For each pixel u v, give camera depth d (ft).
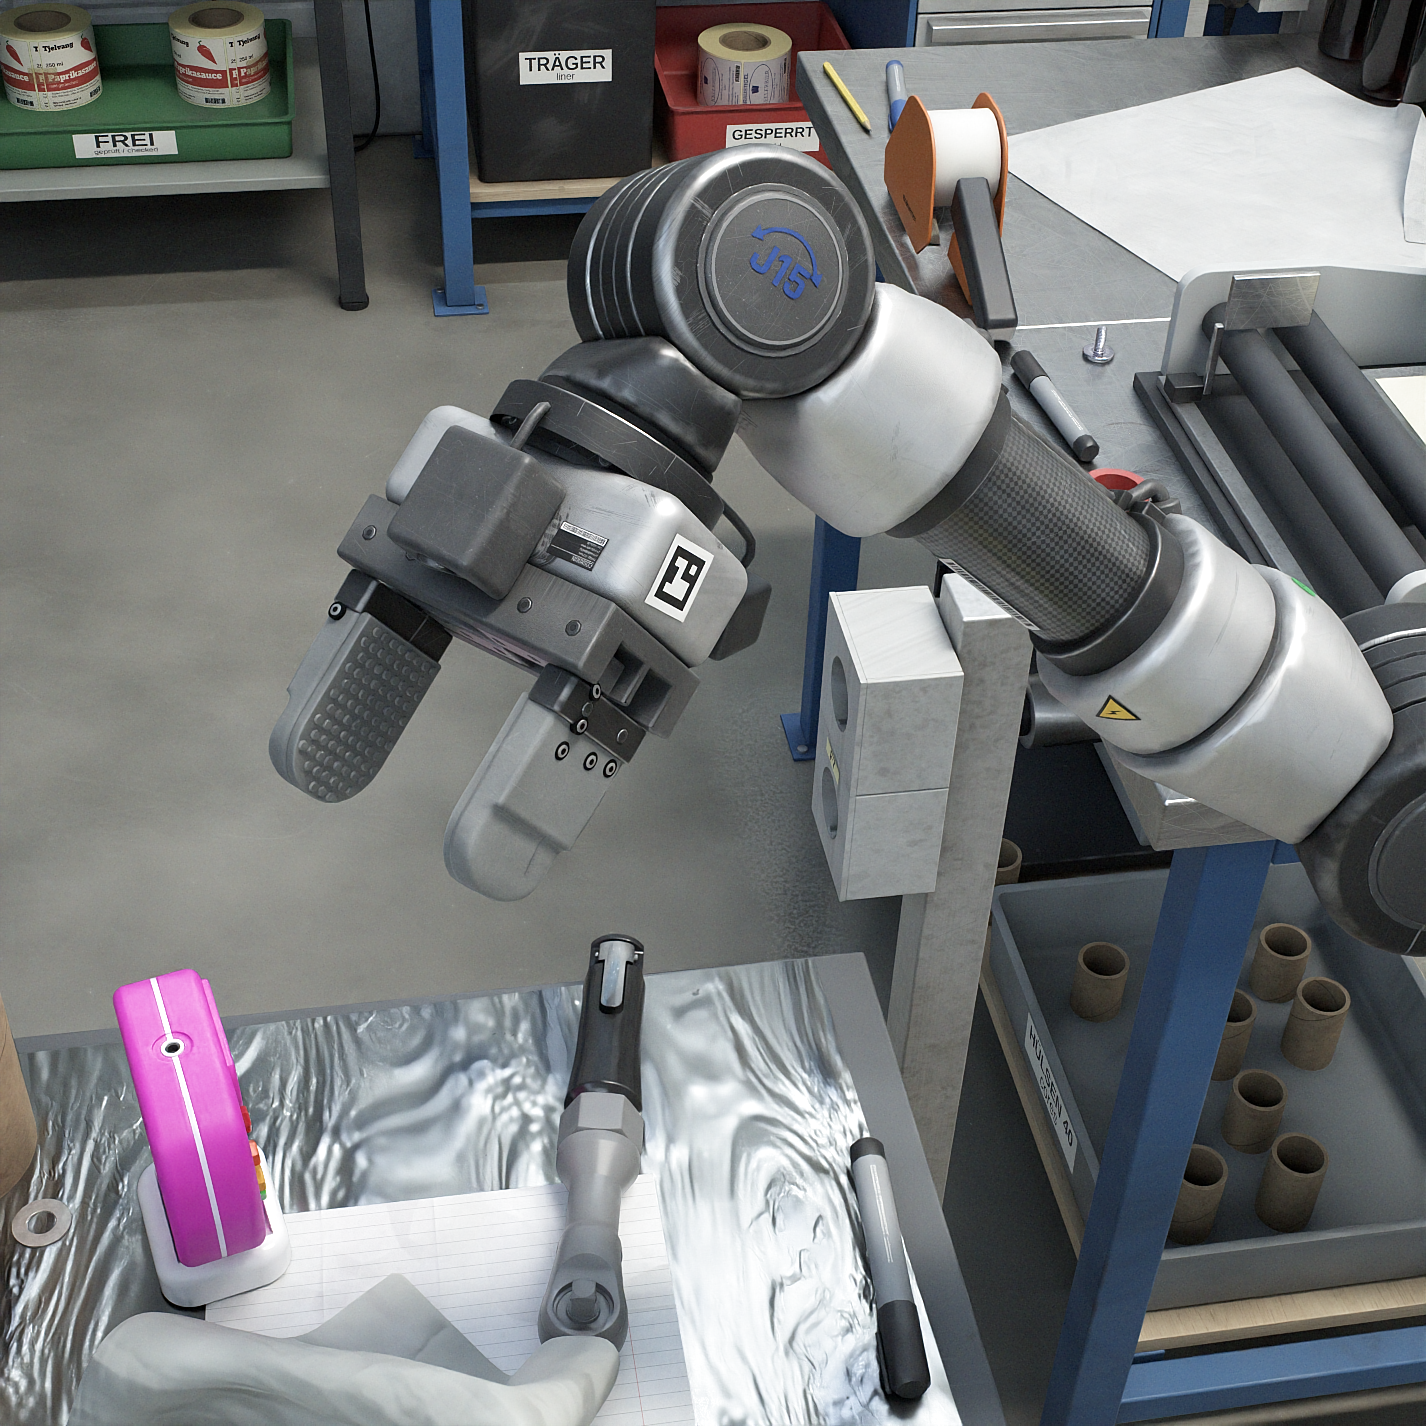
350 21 12.104
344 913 7.638
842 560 7.839
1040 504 2.080
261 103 11.149
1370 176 6.188
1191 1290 5.725
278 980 7.379
